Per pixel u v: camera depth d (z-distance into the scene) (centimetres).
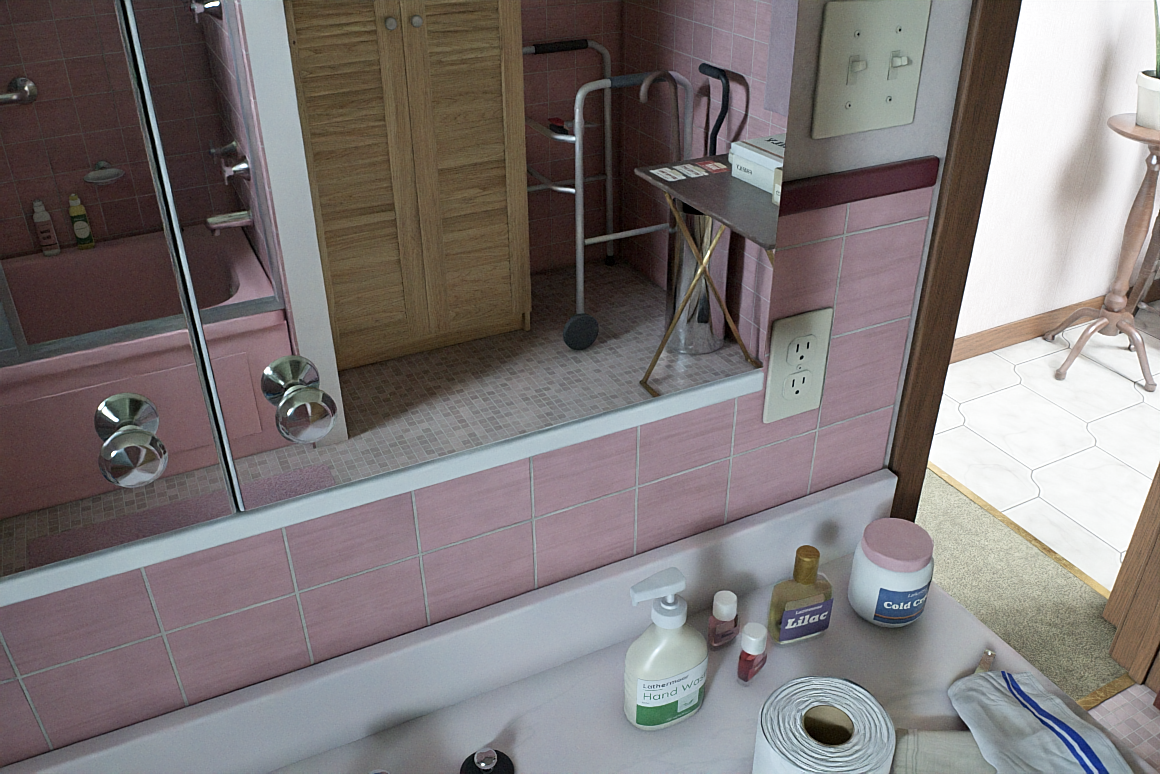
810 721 78.8
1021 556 227.8
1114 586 204.8
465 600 88.8
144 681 76.9
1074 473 256.3
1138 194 277.9
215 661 79.2
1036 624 208.4
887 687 92.4
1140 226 279.7
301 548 77.9
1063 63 269.7
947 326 101.3
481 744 87.2
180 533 55.8
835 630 99.0
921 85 86.1
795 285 89.3
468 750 86.6
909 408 104.8
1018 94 267.1
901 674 93.7
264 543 76.1
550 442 65.1
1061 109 278.1
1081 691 191.9
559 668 95.0
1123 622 195.0
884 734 75.6
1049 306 320.0
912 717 89.2
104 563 54.2
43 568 53.1
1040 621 209.2
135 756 77.1
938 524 238.7
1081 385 295.9
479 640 88.7
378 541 81.1
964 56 86.0
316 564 79.3
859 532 108.3
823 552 106.9
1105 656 199.9
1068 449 266.1
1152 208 277.5
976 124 89.5
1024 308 314.0
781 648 97.0
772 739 75.3
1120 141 297.5
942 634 98.2
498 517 85.9
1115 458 262.1
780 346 91.3
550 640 93.2
